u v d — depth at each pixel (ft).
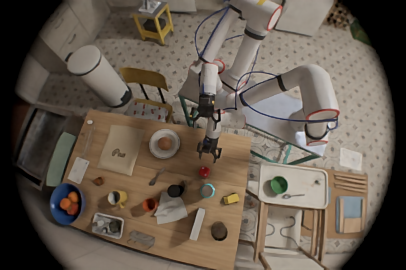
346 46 7.435
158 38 7.339
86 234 3.143
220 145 3.542
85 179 3.412
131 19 8.460
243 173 3.342
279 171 3.315
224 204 3.172
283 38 7.608
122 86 6.373
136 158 3.521
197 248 2.941
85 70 4.633
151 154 3.537
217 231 2.962
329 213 5.138
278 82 2.269
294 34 7.689
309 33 7.356
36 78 6.815
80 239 2.824
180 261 3.065
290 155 5.852
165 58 7.432
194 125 2.549
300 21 6.922
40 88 7.176
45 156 4.384
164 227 3.078
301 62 7.123
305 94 1.914
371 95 6.509
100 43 7.995
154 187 3.320
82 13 6.664
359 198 5.160
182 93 3.990
